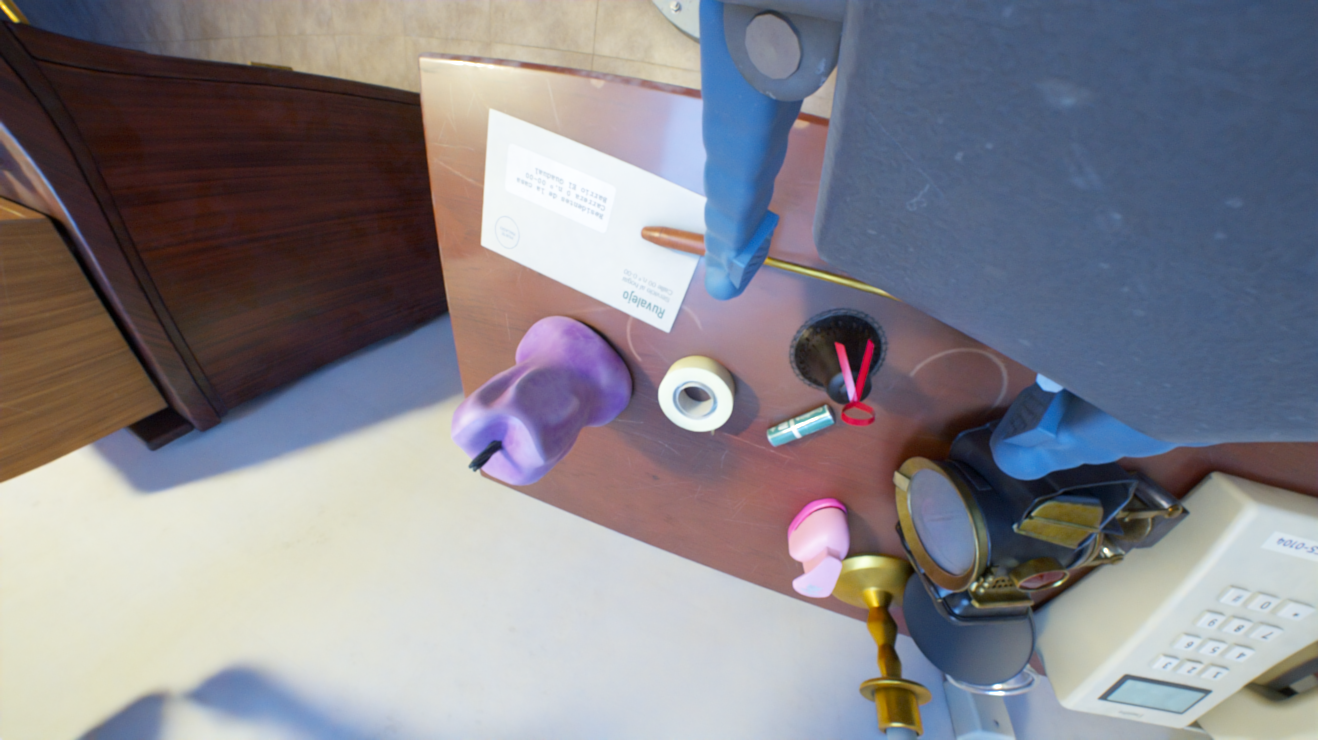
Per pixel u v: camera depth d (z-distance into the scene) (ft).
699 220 0.646
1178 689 0.613
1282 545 0.474
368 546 1.095
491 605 1.043
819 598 1.162
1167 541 0.614
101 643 0.665
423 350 2.075
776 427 0.815
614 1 2.246
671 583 1.224
